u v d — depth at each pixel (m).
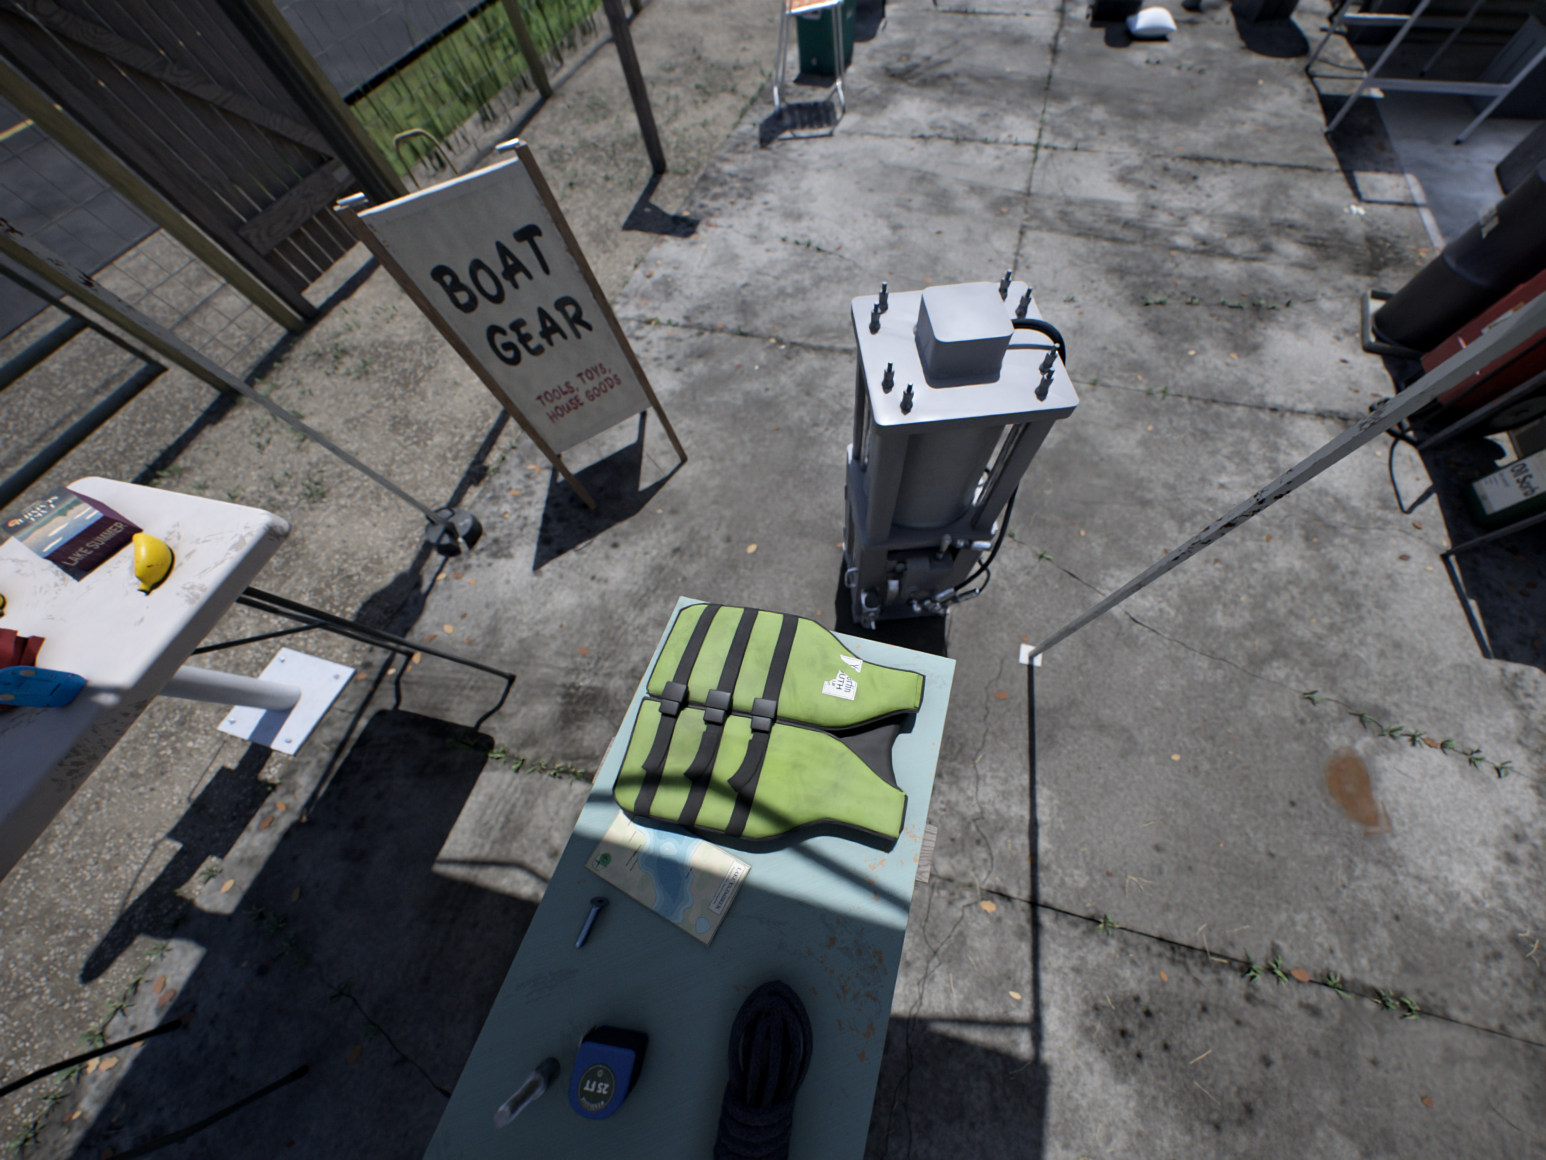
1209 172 2.471
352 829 1.289
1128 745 1.312
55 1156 1.034
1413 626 1.425
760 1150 0.358
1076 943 1.130
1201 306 2.045
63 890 1.252
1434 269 1.741
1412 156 2.469
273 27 1.896
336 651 1.511
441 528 1.622
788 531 1.639
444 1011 1.117
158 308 2.292
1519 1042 1.031
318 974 1.155
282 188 2.037
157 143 1.706
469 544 1.661
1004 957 1.124
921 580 1.131
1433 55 2.922
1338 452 0.547
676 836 0.512
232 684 1.274
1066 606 1.489
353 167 1.281
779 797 0.482
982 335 0.657
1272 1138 0.982
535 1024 0.454
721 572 1.581
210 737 1.409
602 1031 0.437
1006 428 1.798
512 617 1.538
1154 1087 1.021
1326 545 1.547
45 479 1.857
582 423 1.469
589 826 0.524
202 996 1.145
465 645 1.503
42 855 1.290
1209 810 1.238
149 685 0.693
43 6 1.437
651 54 3.319
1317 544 1.550
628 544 1.639
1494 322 1.537
